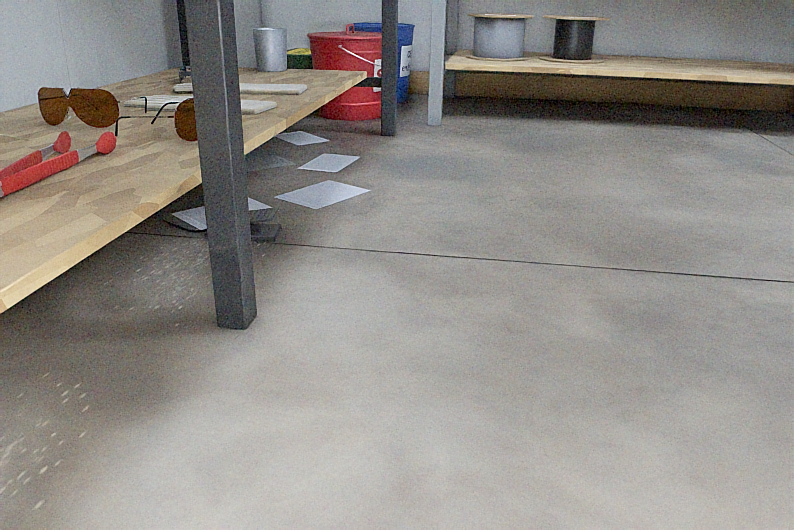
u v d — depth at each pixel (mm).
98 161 854
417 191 1361
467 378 716
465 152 1688
